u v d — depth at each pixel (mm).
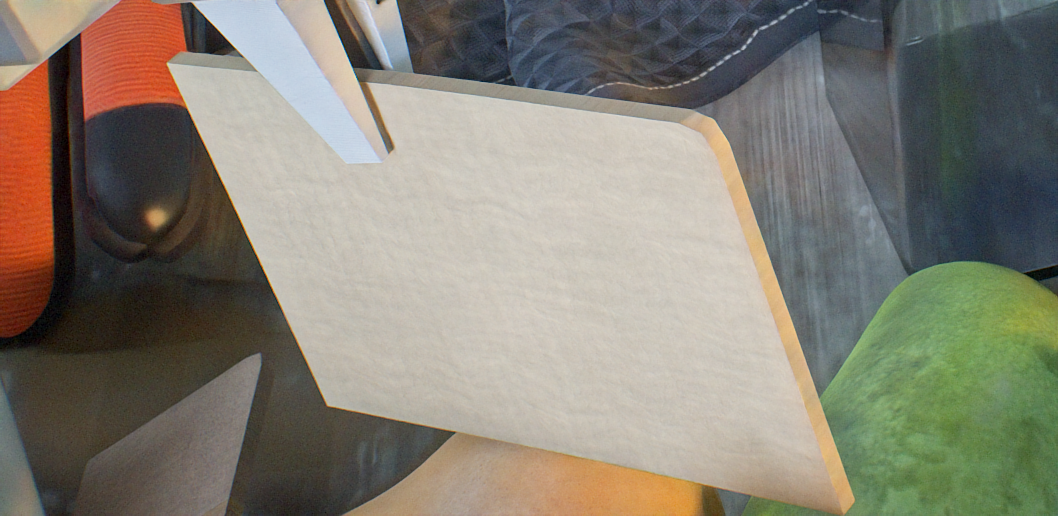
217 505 583
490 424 530
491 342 514
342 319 537
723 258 464
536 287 496
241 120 517
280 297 544
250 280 690
